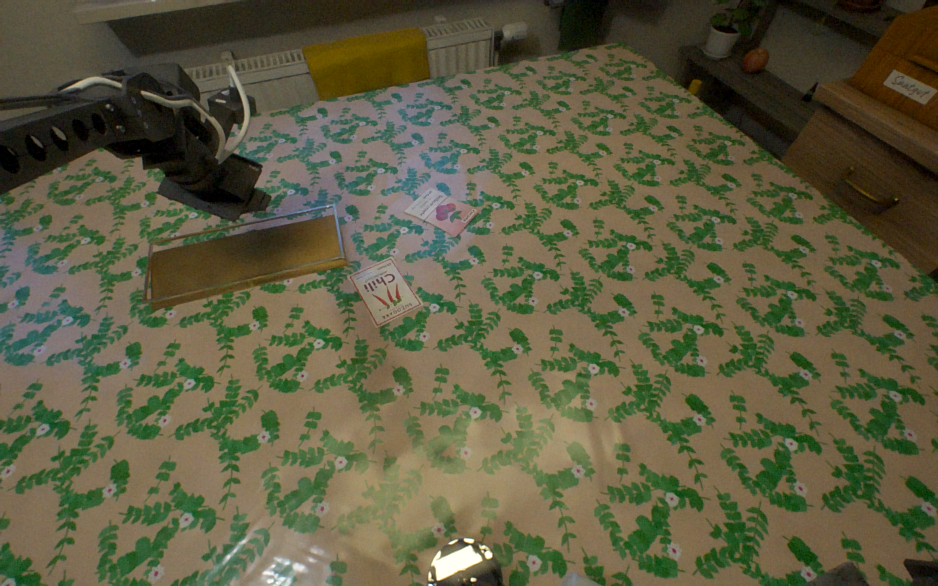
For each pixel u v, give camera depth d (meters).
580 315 0.630
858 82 0.935
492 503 0.482
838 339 0.602
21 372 0.584
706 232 0.728
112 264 0.698
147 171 0.841
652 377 0.571
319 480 0.498
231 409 0.550
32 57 1.029
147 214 0.768
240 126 0.930
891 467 0.500
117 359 0.594
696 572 0.441
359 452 0.516
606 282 0.666
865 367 0.576
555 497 0.485
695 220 0.745
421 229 0.739
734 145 0.873
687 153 0.858
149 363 0.590
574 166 0.837
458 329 0.618
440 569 0.422
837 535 0.460
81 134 0.365
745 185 0.799
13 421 0.543
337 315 0.635
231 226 0.704
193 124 0.511
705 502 0.480
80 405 0.555
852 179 0.978
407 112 0.956
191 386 0.569
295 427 0.535
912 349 0.592
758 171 0.823
